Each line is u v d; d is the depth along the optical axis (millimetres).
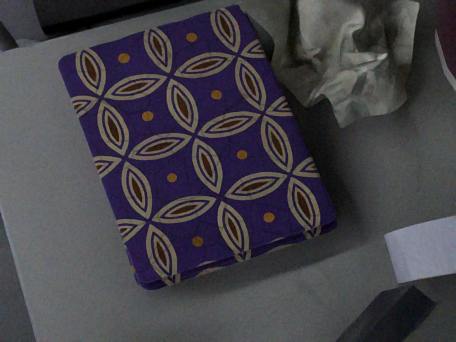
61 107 732
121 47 688
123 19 1676
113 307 684
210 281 691
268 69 685
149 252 642
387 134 730
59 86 737
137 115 671
